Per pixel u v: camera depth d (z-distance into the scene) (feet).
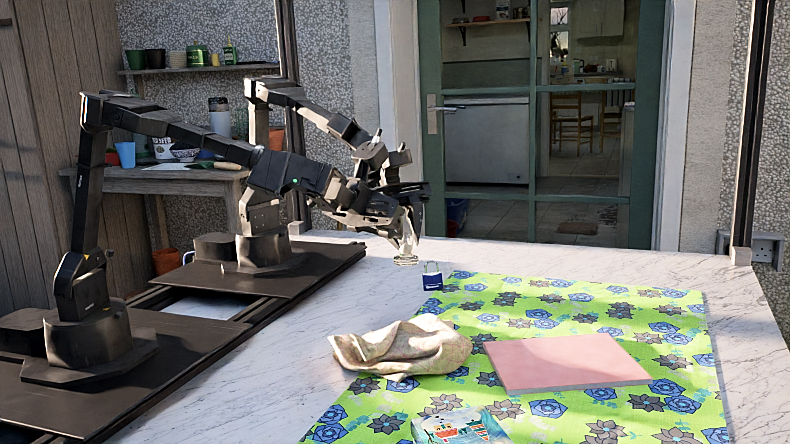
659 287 4.451
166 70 8.763
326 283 4.865
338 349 3.466
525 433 2.809
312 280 4.512
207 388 3.360
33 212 8.512
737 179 4.802
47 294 8.817
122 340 3.400
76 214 3.205
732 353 3.460
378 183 3.875
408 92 8.399
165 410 3.164
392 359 3.425
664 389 3.118
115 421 2.989
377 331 3.713
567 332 3.803
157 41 9.142
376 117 8.137
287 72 6.093
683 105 6.744
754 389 3.092
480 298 4.409
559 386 3.136
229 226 7.539
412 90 8.540
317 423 2.968
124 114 2.939
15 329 3.446
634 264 4.968
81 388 3.119
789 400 2.985
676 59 6.662
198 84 9.062
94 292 3.404
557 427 2.842
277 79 4.517
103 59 9.097
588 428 2.824
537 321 3.981
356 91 8.152
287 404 3.158
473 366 3.440
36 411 2.928
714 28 6.498
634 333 3.748
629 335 3.724
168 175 7.587
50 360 3.301
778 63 6.383
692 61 6.648
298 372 3.482
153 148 9.577
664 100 7.081
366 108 8.158
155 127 2.992
